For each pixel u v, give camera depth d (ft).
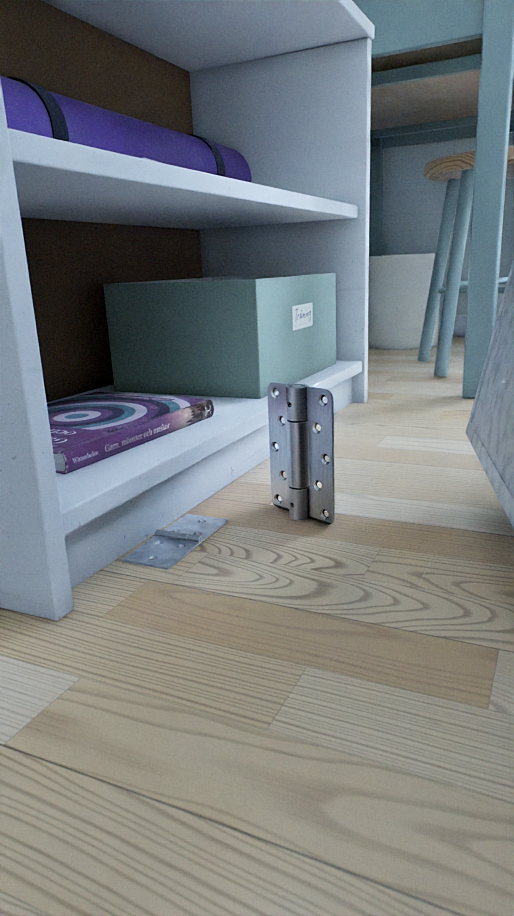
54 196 2.133
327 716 1.250
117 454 2.137
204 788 1.092
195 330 2.980
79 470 1.980
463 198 4.533
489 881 0.916
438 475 2.611
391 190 7.171
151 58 3.584
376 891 0.906
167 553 1.980
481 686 1.320
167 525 2.217
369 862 0.949
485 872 0.929
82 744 1.207
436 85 4.735
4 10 2.685
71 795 1.092
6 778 1.136
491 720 1.224
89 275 3.261
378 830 1.000
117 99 3.353
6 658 1.488
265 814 1.036
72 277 3.152
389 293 6.285
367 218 3.736
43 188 1.929
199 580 1.815
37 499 1.545
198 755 1.166
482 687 1.317
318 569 1.849
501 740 1.173
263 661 1.431
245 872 0.941
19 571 1.641
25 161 1.485
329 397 2.025
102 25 3.158
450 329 4.689
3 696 1.355
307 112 3.698
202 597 1.720
